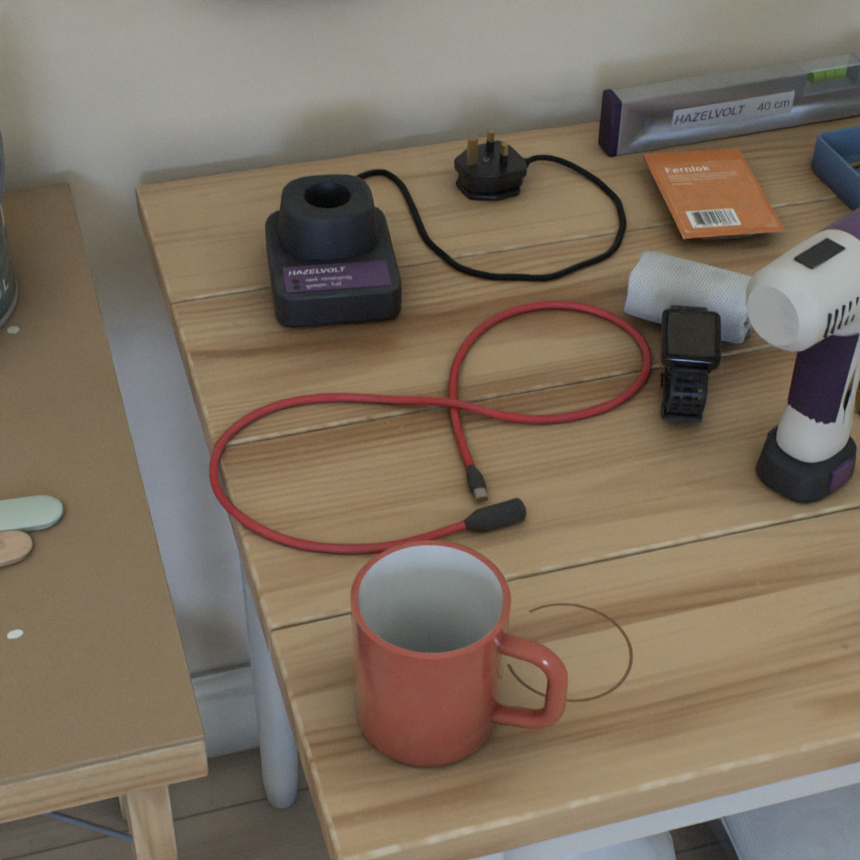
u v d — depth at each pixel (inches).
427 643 34.79
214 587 63.59
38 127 48.46
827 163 50.02
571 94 53.44
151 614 35.57
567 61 52.56
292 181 45.41
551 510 38.96
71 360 42.31
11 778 32.17
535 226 48.33
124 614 35.55
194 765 33.62
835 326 34.57
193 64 48.64
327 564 37.41
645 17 52.36
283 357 43.24
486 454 40.45
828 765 34.40
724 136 52.35
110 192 50.64
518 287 45.93
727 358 43.66
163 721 33.32
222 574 63.25
